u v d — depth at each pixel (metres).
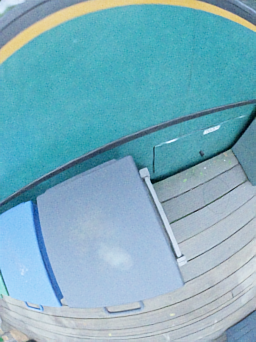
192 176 0.890
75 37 0.124
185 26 0.133
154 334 0.500
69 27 0.101
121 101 0.295
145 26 0.134
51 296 0.244
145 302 0.638
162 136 0.495
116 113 0.325
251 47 0.145
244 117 0.549
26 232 0.326
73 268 0.274
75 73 0.190
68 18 0.084
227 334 0.287
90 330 0.555
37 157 0.341
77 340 0.489
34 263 0.287
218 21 0.101
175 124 0.439
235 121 0.562
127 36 0.150
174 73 0.254
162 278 0.240
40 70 0.151
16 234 0.329
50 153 0.354
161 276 0.243
